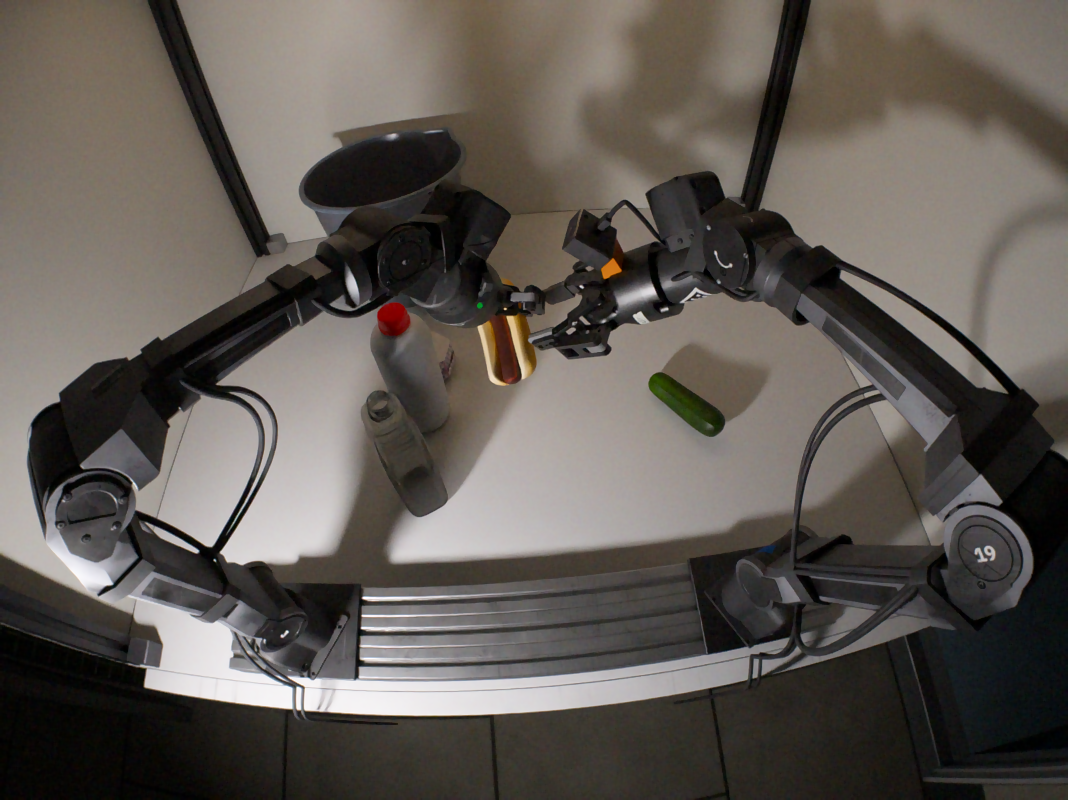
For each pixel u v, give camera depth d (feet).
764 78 2.881
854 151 2.339
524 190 3.613
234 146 2.984
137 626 1.910
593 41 2.700
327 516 2.303
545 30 2.629
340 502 2.349
